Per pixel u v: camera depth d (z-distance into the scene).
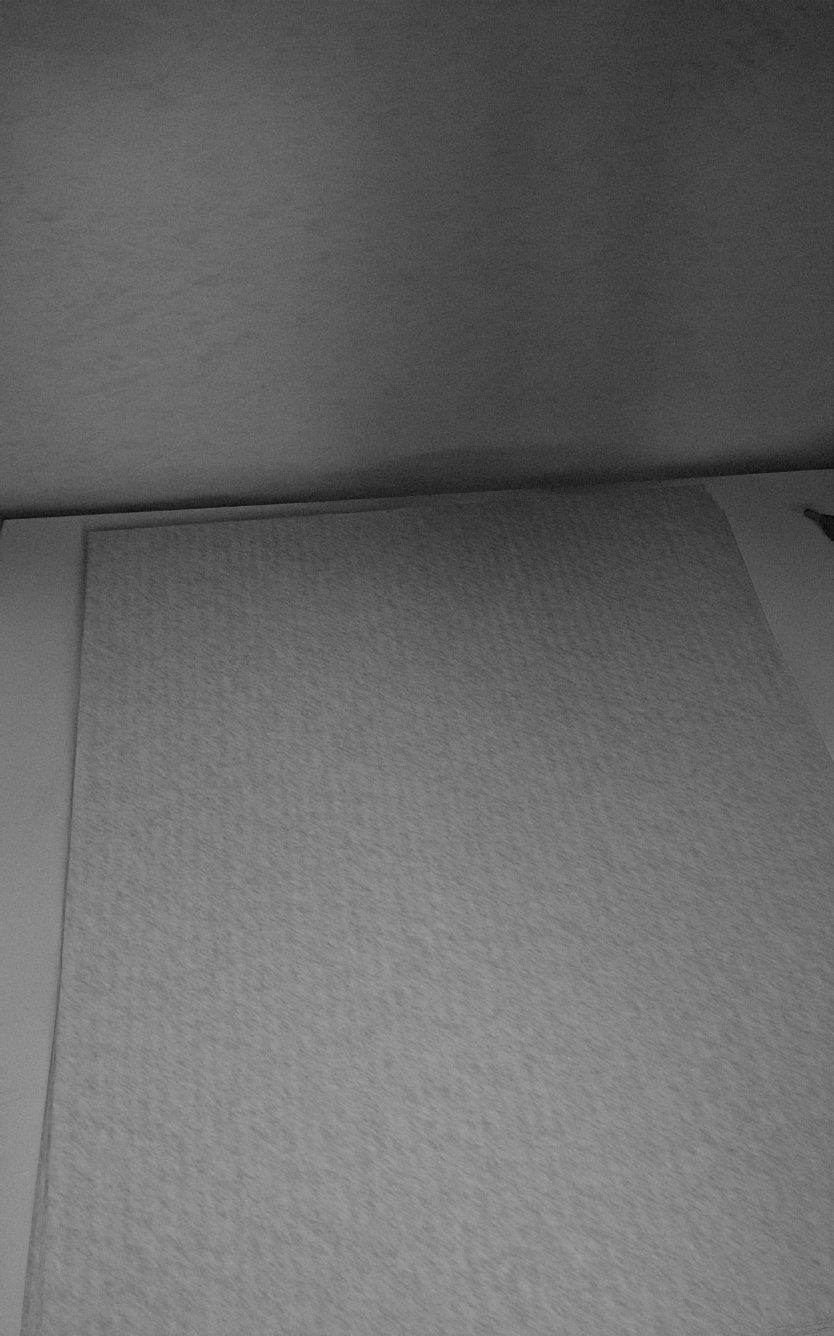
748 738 0.618
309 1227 0.458
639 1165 0.475
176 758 0.605
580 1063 0.502
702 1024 0.514
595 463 0.829
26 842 0.591
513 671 0.647
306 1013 0.515
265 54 0.635
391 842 0.573
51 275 0.702
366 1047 0.505
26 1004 0.535
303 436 0.790
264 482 0.811
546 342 0.764
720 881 0.561
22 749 0.630
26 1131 0.498
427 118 0.666
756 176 0.708
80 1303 0.439
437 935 0.540
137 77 0.636
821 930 0.545
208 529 0.720
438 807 0.587
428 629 0.667
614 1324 0.437
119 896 0.552
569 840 0.575
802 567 0.728
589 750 0.611
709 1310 0.440
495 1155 0.477
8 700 0.652
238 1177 0.470
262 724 0.621
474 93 0.660
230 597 0.682
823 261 0.748
